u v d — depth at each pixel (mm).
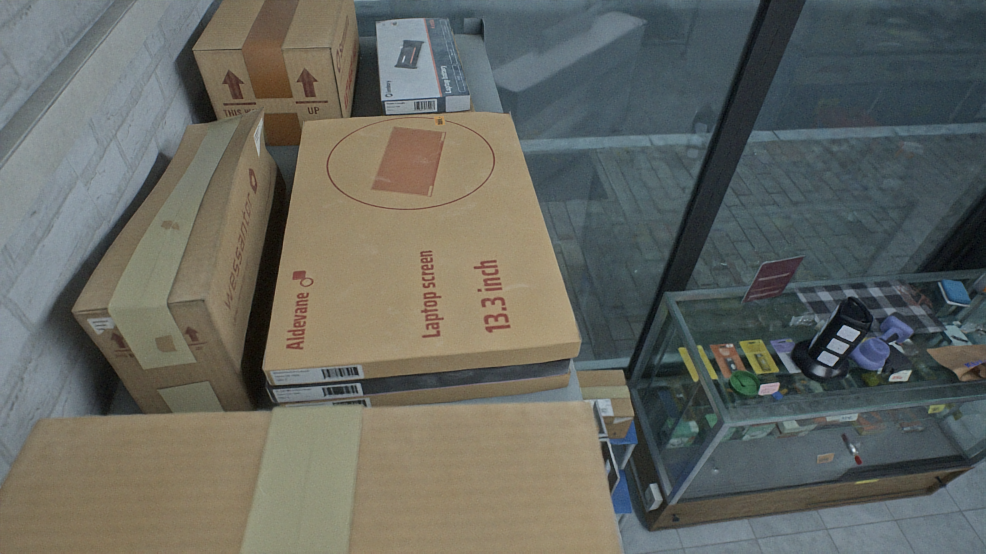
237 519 272
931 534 2280
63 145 469
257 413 313
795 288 1917
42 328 460
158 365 453
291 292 515
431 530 271
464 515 277
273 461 292
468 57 1037
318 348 473
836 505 2274
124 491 279
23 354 436
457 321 497
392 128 711
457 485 287
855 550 2228
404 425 310
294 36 741
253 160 601
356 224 582
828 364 1632
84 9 552
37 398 448
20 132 427
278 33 743
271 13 788
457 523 274
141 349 439
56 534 264
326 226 579
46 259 471
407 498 282
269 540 265
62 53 512
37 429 302
